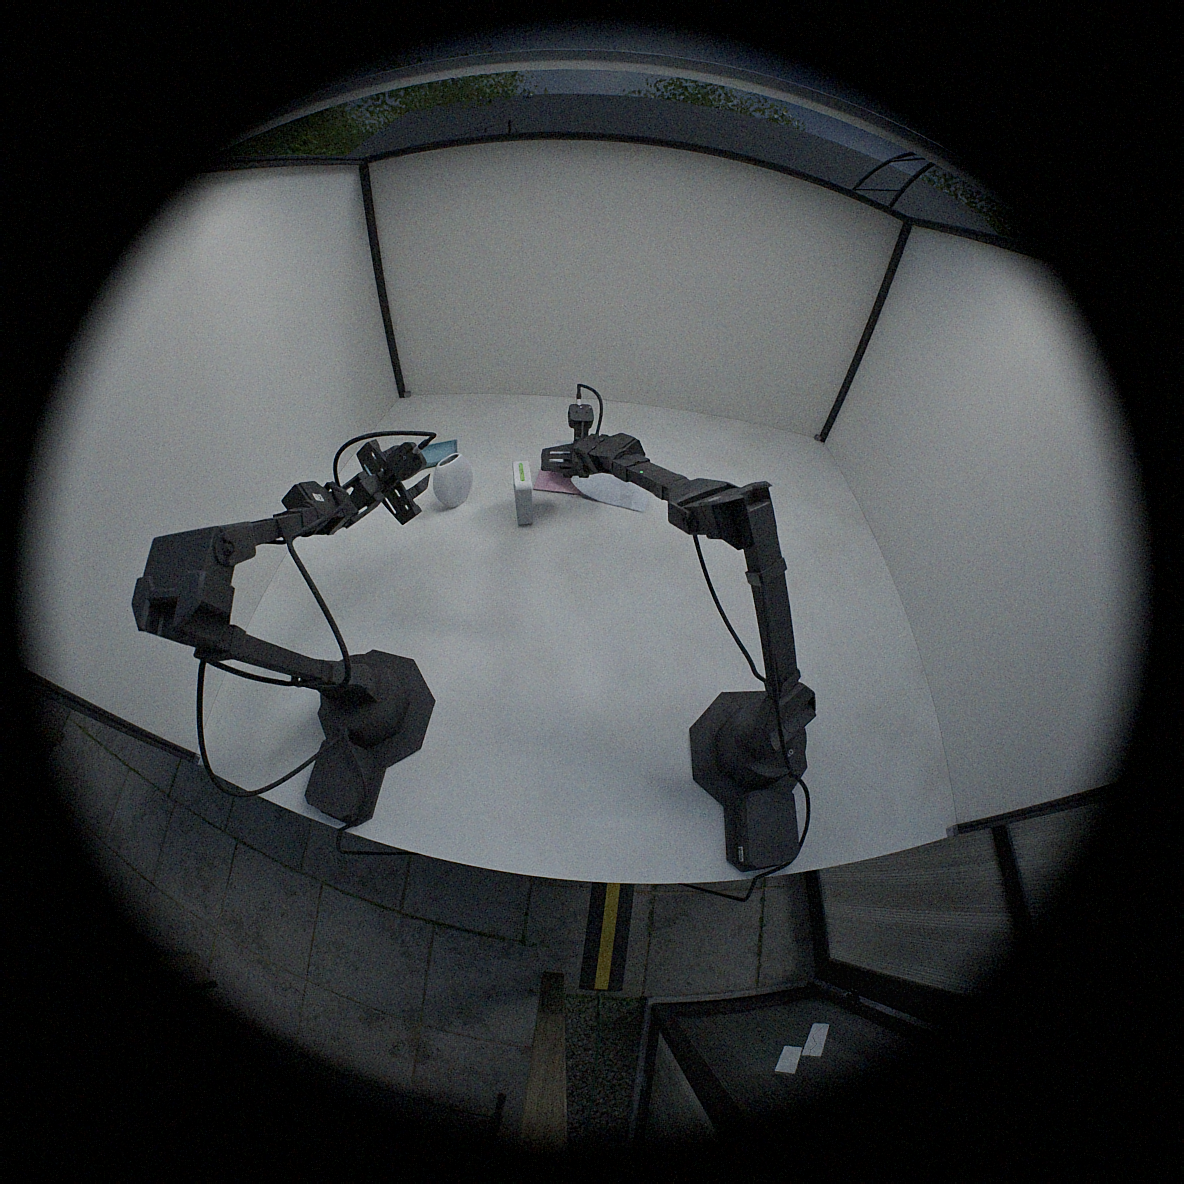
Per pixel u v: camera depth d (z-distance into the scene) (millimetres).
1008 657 442
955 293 485
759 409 1145
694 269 820
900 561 794
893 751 566
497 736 581
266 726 538
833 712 618
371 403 1028
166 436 385
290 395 675
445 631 684
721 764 543
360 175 576
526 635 689
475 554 790
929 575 685
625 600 743
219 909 820
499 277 879
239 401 531
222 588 219
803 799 527
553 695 628
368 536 808
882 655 691
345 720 492
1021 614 423
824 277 752
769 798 484
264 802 1139
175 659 452
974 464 536
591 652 677
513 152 584
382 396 1080
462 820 499
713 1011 756
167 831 935
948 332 540
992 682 471
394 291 894
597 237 776
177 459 419
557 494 907
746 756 497
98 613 298
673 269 829
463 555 788
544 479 930
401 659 635
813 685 651
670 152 565
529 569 775
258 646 290
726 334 962
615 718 610
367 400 1002
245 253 403
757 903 1068
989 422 480
